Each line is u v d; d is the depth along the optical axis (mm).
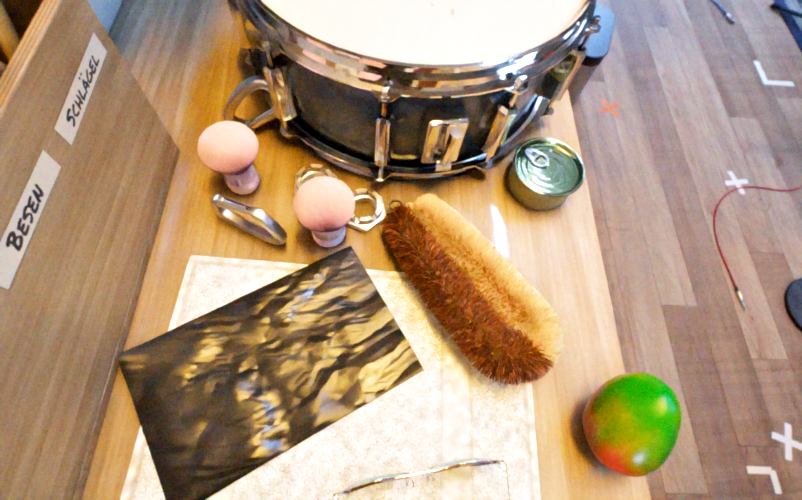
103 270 360
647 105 1821
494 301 393
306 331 408
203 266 431
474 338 368
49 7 294
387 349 405
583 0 413
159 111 514
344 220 393
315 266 437
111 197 367
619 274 1476
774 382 1352
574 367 417
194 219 457
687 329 1408
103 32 346
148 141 422
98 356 358
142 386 377
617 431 335
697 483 1215
